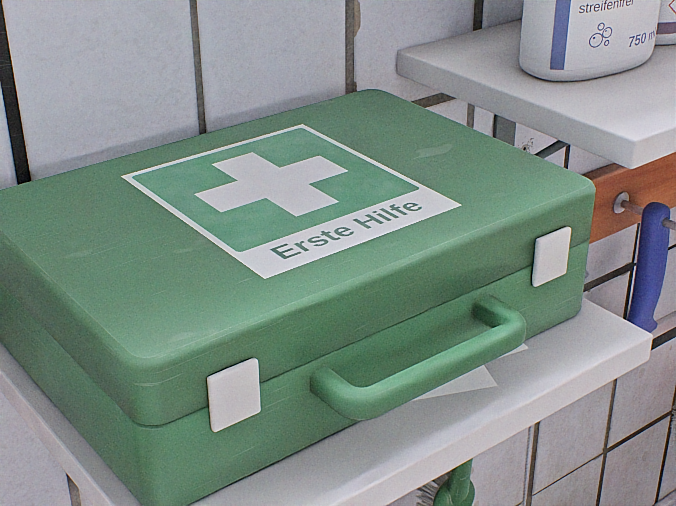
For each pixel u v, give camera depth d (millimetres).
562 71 698
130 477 489
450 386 574
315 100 744
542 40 692
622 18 696
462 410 555
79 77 625
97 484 506
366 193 588
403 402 501
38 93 613
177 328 468
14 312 564
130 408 461
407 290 527
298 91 731
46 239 542
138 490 486
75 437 537
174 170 617
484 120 862
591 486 1224
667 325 1057
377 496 511
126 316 477
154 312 480
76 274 511
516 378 580
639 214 979
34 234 547
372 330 522
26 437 702
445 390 571
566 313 625
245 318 475
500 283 573
